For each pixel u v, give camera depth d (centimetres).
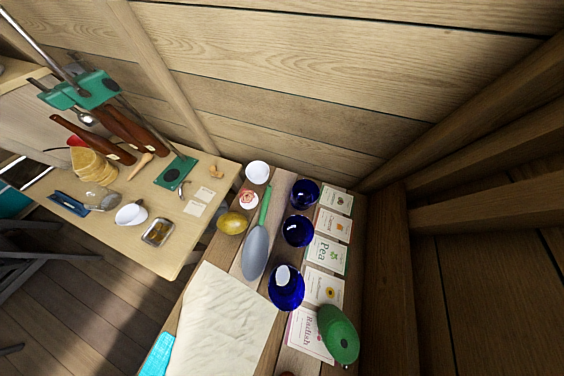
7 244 83.6
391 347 22.3
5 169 62.3
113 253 111.2
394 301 24.5
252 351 27.9
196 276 34.4
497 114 18.8
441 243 25.8
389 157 36.2
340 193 45.3
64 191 57.5
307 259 36.0
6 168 62.4
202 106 46.0
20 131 49.7
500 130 19.7
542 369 13.5
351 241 38.1
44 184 59.2
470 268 20.9
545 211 14.1
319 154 45.2
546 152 17.1
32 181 58.6
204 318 30.2
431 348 22.1
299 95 31.2
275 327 29.8
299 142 43.8
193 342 28.1
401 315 22.5
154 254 45.7
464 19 16.0
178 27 27.8
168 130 72.1
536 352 14.0
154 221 50.3
